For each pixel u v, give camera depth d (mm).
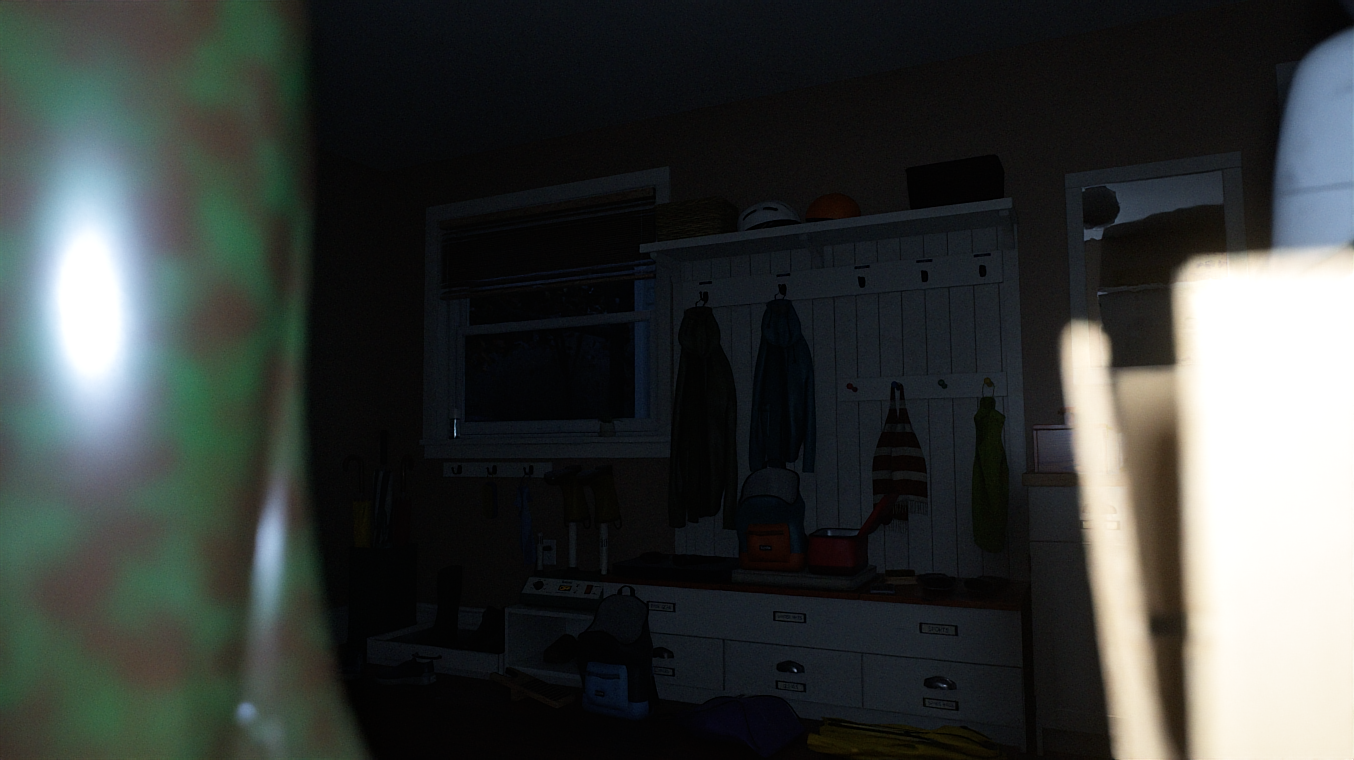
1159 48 2933
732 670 2989
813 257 3351
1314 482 117
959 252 3174
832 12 2891
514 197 4094
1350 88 527
